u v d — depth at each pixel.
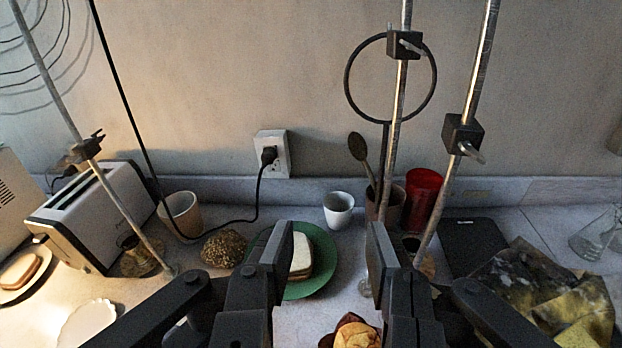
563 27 0.321
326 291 0.443
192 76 0.481
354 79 0.452
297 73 0.458
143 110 0.543
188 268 0.503
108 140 0.616
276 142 0.510
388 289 0.073
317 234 0.549
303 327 0.387
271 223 0.609
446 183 0.202
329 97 0.480
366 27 0.391
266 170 0.559
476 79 0.146
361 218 0.598
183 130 0.568
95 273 0.467
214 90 0.496
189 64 0.465
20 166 0.561
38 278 0.464
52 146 0.663
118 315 0.403
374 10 0.372
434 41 0.387
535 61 0.369
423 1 0.350
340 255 0.511
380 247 0.088
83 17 0.407
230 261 0.492
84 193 0.456
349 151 0.552
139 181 0.597
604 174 0.481
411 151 0.531
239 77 0.474
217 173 0.640
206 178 0.633
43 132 0.629
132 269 0.497
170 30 0.423
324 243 0.526
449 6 0.347
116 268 0.502
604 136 0.422
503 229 0.512
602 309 0.294
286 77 0.465
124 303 0.426
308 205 0.647
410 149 0.529
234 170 0.626
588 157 0.463
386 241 0.092
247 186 0.631
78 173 0.663
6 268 0.444
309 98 0.487
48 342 0.337
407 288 0.065
